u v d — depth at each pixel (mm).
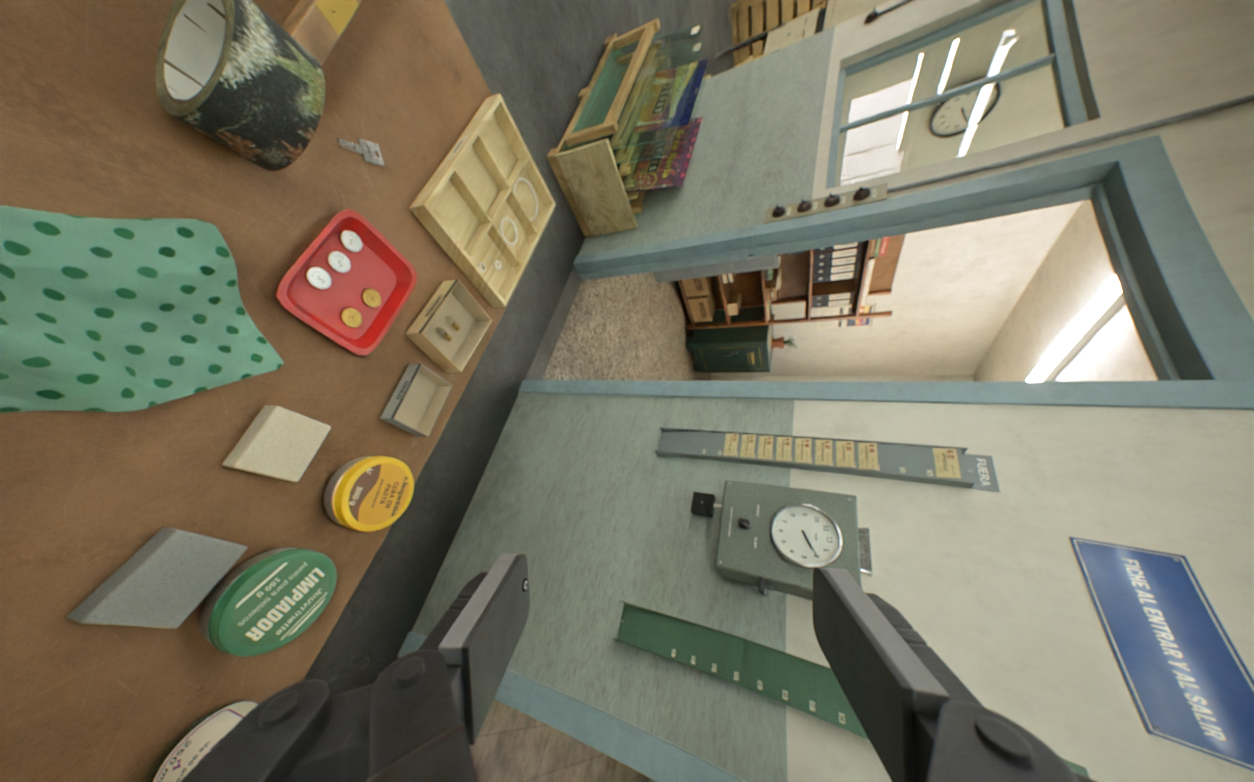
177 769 391
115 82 375
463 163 660
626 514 1469
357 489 492
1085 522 1061
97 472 362
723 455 1423
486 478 1810
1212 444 1078
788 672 1056
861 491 1239
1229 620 942
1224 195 1366
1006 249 3461
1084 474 1107
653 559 1350
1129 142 1542
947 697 77
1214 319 1196
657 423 1628
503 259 742
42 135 347
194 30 393
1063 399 1193
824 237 1905
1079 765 898
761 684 1063
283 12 469
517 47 1992
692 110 2393
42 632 352
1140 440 1114
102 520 366
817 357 4987
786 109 2454
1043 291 3436
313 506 486
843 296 3760
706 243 2090
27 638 348
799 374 5345
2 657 342
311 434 460
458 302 657
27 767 358
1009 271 3605
